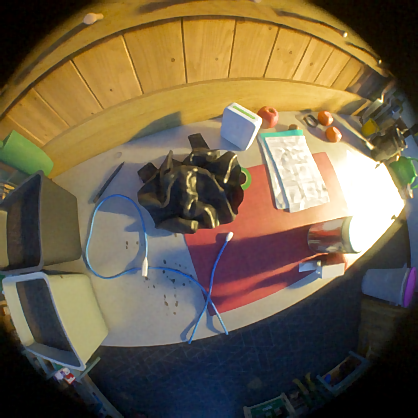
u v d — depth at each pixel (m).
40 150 0.250
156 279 0.335
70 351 0.182
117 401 0.755
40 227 0.202
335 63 0.259
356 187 0.389
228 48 0.250
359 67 0.234
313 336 1.034
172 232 0.344
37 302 0.205
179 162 0.392
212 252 0.348
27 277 0.176
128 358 0.991
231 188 0.366
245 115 0.304
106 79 0.244
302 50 0.240
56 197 0.277
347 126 0.459
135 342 0.292
